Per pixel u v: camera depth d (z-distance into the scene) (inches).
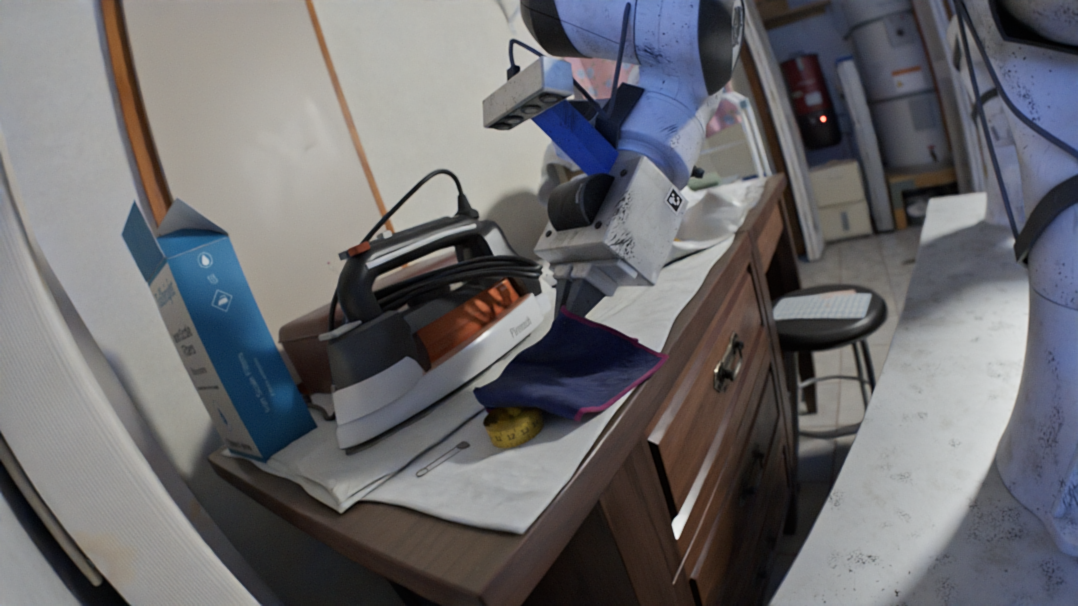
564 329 13.57
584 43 13.53
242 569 14.42
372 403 15.06
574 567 14.84
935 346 15.94
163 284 15.90
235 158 25.90
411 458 13.14
